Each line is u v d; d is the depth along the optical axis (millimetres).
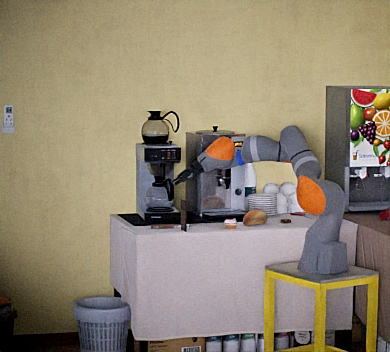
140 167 6290
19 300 6333
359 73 6793
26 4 6161
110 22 6313
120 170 6425
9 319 5315
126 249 5984
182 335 5883
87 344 6030
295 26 6639
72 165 6340
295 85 6680
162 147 6123
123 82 6374
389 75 6853
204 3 6461
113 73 6351
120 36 6339
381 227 6012
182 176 5997
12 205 6263
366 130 6420
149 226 5999
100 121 6359
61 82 6269
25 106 6224
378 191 6675
